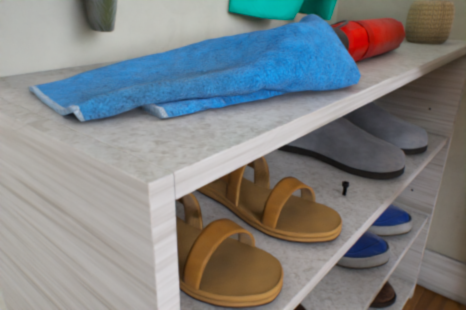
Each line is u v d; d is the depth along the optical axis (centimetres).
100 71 32.9
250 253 41.4
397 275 96.0
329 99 32.5
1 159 31.4
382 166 59.6
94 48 48.3
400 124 70.8
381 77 41.1
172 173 19.2
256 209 49.8
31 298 37.5
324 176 61.9
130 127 25.4
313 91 35.0
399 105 84.0
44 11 42.7
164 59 34.7
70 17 45.0
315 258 42.9
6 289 43.4
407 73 44.9
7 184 32.3
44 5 42.5
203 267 36.1
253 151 24.2
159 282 20.5
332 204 53.8
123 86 30.6
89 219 23.5
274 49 31.3
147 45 54.3
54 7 43.4
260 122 26.6
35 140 25.6
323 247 44.7
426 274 97.5
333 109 31.7
